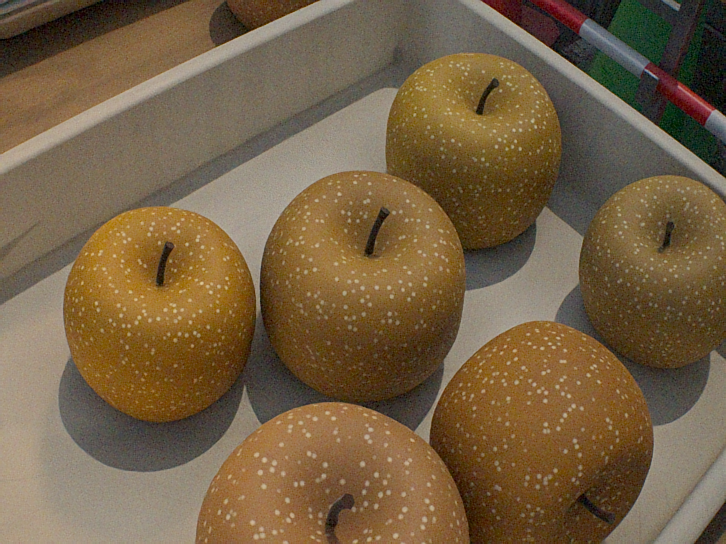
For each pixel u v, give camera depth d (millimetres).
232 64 426
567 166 469
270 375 382
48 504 332
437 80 413
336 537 270
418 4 499
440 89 410
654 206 379
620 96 1633
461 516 278
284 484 273
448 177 399
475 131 394
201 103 427
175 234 346
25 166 367
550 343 303
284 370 384
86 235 420
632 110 426
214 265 338
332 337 331
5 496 332
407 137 407
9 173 362
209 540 267
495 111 414
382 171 471
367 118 498
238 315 337
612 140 435
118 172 413
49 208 392
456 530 272
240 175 459
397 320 330
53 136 375
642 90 1374
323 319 330
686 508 287
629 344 379
